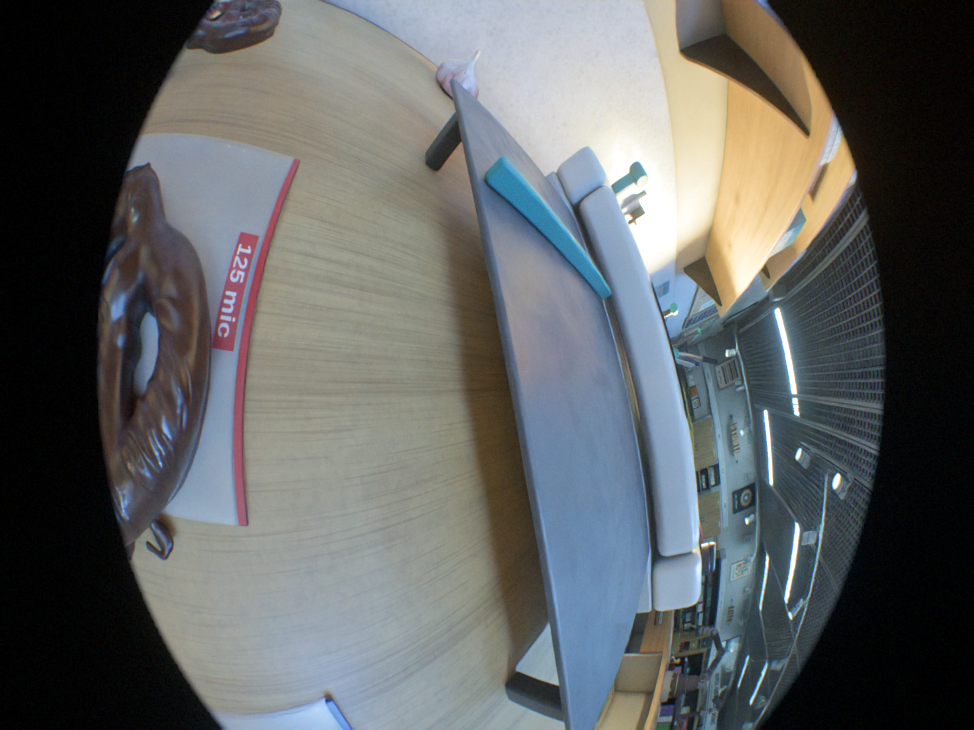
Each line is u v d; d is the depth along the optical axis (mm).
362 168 95
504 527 106
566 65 225
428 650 59
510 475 119
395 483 75
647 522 178
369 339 81
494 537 100
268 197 55
